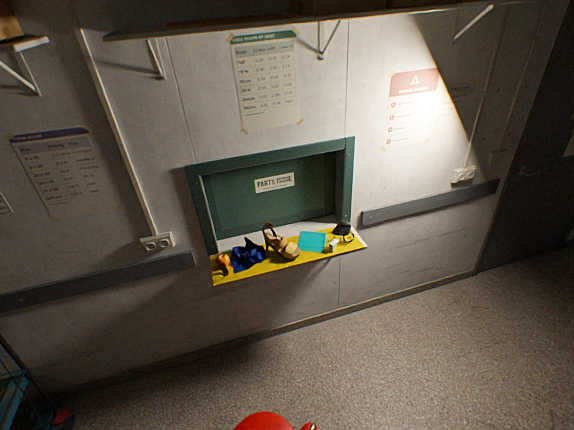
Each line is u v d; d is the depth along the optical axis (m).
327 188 2.026
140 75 1.317
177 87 1.382
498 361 2.195
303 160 1.874
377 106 1.704
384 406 2.005
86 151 1.409
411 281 2.635
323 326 2.515
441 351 2.281
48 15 1.139
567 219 2.826
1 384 1.733
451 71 1.720
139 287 1.879
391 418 1.947
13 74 1.110
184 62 1.338
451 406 1.980
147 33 1.003
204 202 1.690
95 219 1.585
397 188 2.052
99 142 1.406
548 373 2.106
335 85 1.577
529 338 2.319
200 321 2.173
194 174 1.593
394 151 1.891
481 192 2.274
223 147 1.579
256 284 2.141
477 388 2.058
